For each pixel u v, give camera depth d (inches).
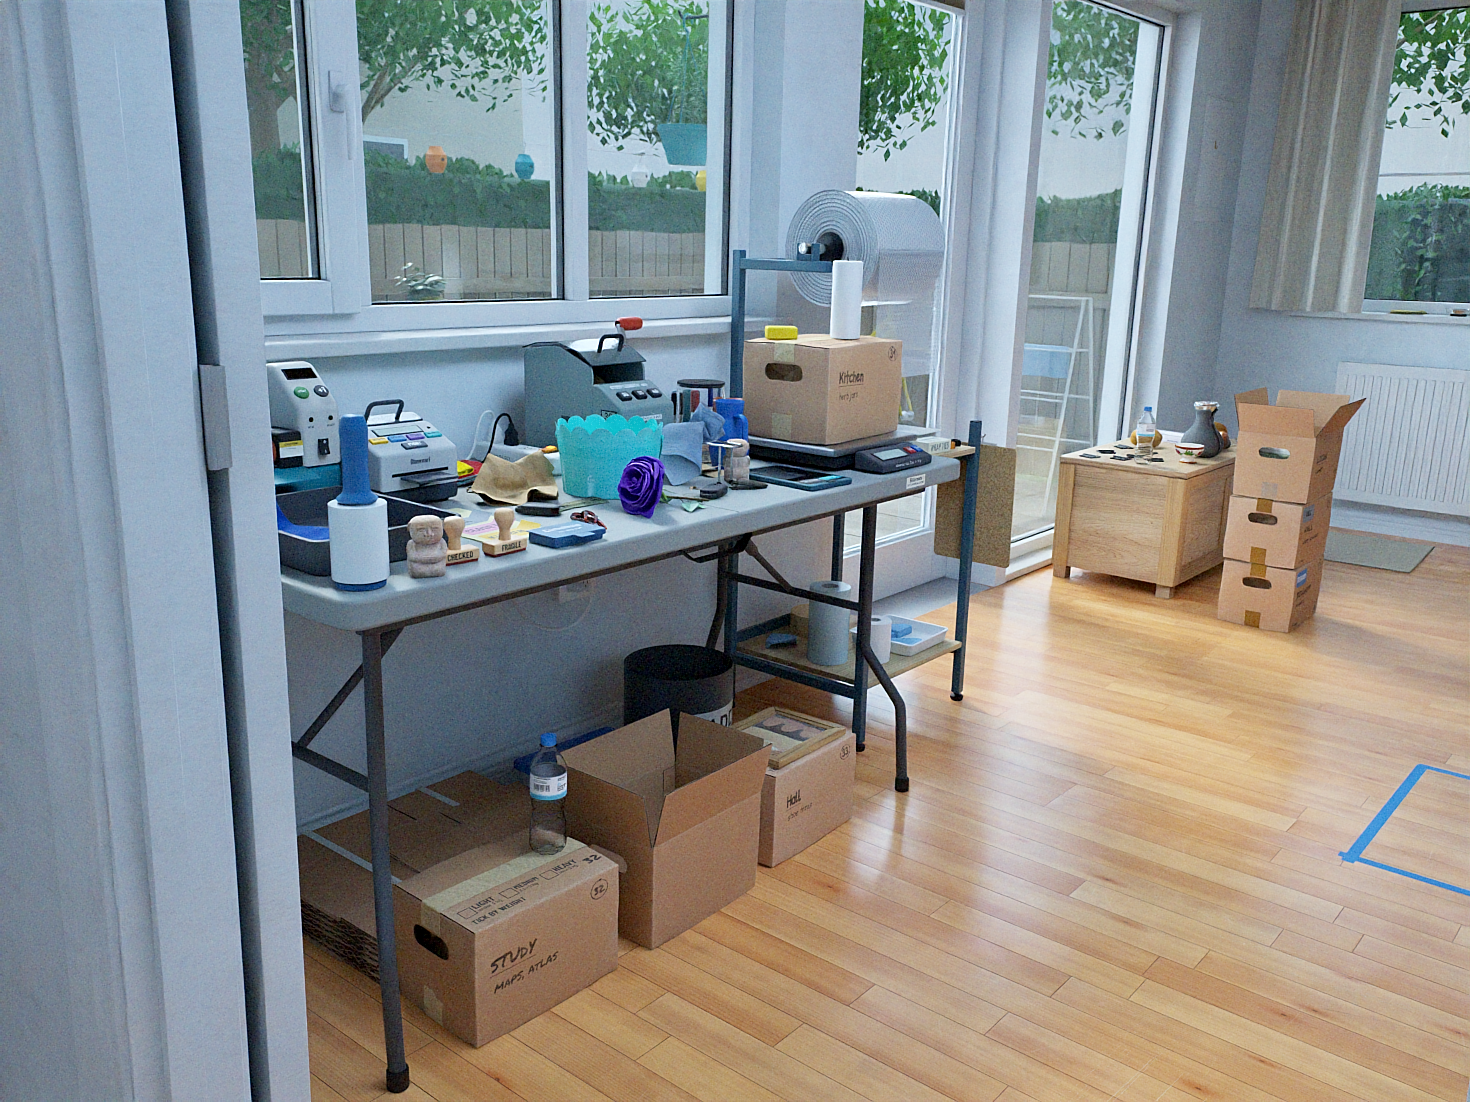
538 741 113.34
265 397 43.79
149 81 39.21
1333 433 160.66
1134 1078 74.54
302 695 93.98
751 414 102.24
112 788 42.13
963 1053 76.24
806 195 130.35
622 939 87.33
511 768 111.22
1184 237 210.50
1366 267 209.98
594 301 114.95
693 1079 73.23
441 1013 77.05
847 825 105.05
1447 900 96.21
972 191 170.13
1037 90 163.79
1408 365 213.00
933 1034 77.94
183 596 42.83
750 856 93.31
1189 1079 74.65
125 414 39.85
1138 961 86.55
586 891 79.82
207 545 43.38
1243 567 162.74
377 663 69.55
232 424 43.20
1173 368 217.03
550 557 70.95
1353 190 211.25
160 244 40.26
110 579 40.85
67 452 39.36
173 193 40.31
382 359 94.30
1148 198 207.45
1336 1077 75.38
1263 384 228.20
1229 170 220.69
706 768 95.95
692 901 88.47
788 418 100.00
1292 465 156.92
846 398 99.69
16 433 40.00
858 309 102.54
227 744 47.47
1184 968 85.92
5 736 47.07
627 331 111.41
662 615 124.11
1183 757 121.12
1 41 36.65
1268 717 132.12
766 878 96.06
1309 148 212.46
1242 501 161.41
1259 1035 79.02
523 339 102.41
